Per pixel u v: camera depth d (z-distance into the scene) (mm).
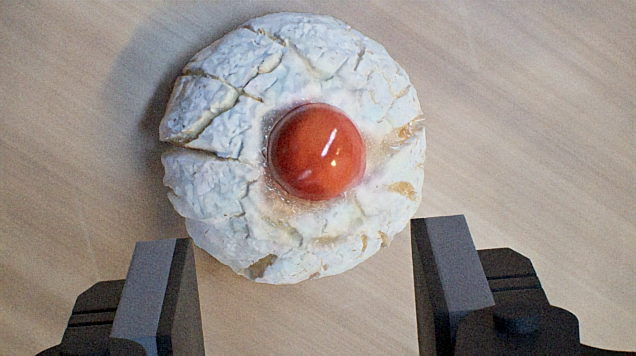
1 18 286
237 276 296
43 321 291
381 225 279
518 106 301
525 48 301
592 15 302
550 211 304
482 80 300
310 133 264
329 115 267
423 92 298
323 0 294
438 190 300
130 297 183
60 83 288
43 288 291
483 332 162
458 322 171
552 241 305
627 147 305
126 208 292
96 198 291
